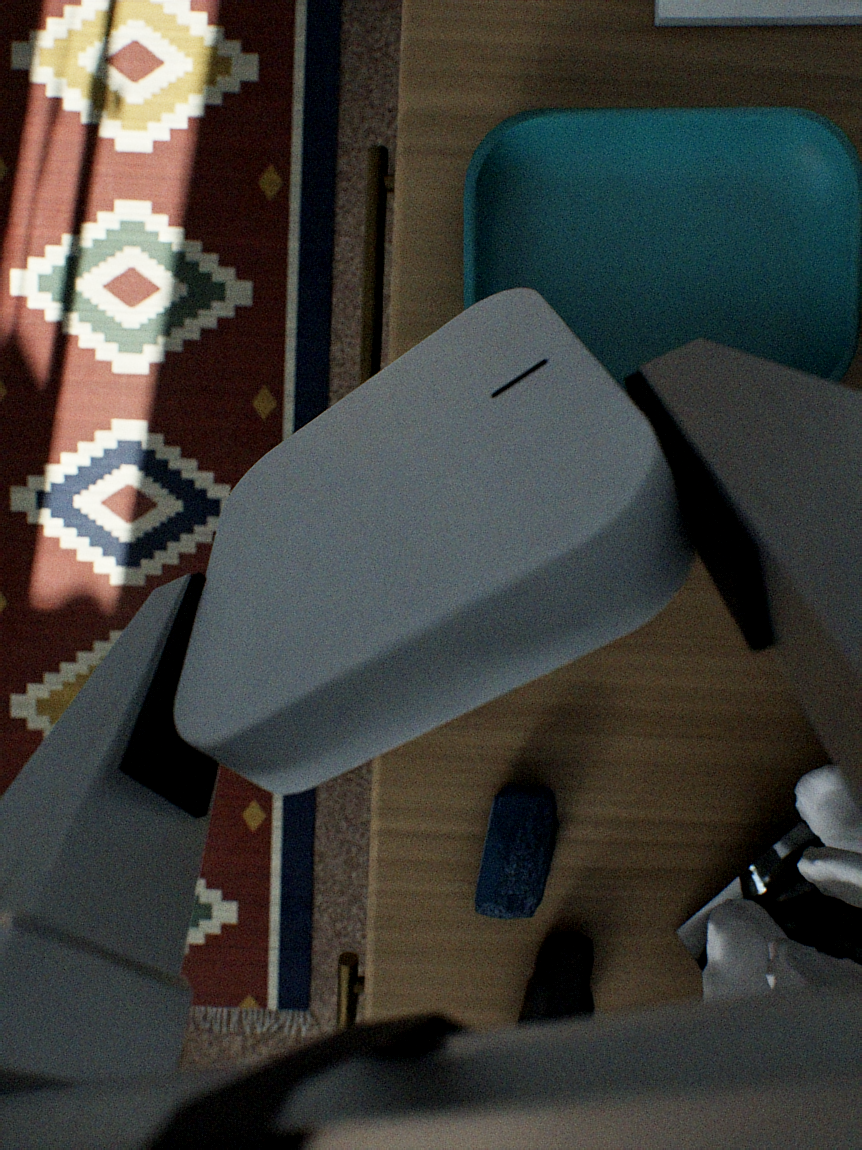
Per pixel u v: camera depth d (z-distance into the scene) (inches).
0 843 2.51
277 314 40.32
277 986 43.04
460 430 2.93
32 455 40.70
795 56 9.66
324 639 2.51
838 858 6.86
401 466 3.05
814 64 9.67
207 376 40.51
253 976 42.98
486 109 9.66
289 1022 43.29
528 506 2.28
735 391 2.30
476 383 3.14
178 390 40.54
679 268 9.64
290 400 40.65
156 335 40.32
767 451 1.99
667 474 2.21
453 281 9.81
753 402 2.20
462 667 2.36
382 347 40.71
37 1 39.03
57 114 39.44
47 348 40.30
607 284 9.65
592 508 2.08
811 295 9.56
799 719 10.29
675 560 2.27
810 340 9.58
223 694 2.69
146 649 3.13
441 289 9.82
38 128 39.48
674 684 10.24
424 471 2.89
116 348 40.34
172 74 39.37
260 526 3.59
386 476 3.07
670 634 10.18
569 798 10.33
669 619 10.17
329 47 39.37
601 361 9.72
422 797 10.31
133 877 2.54
